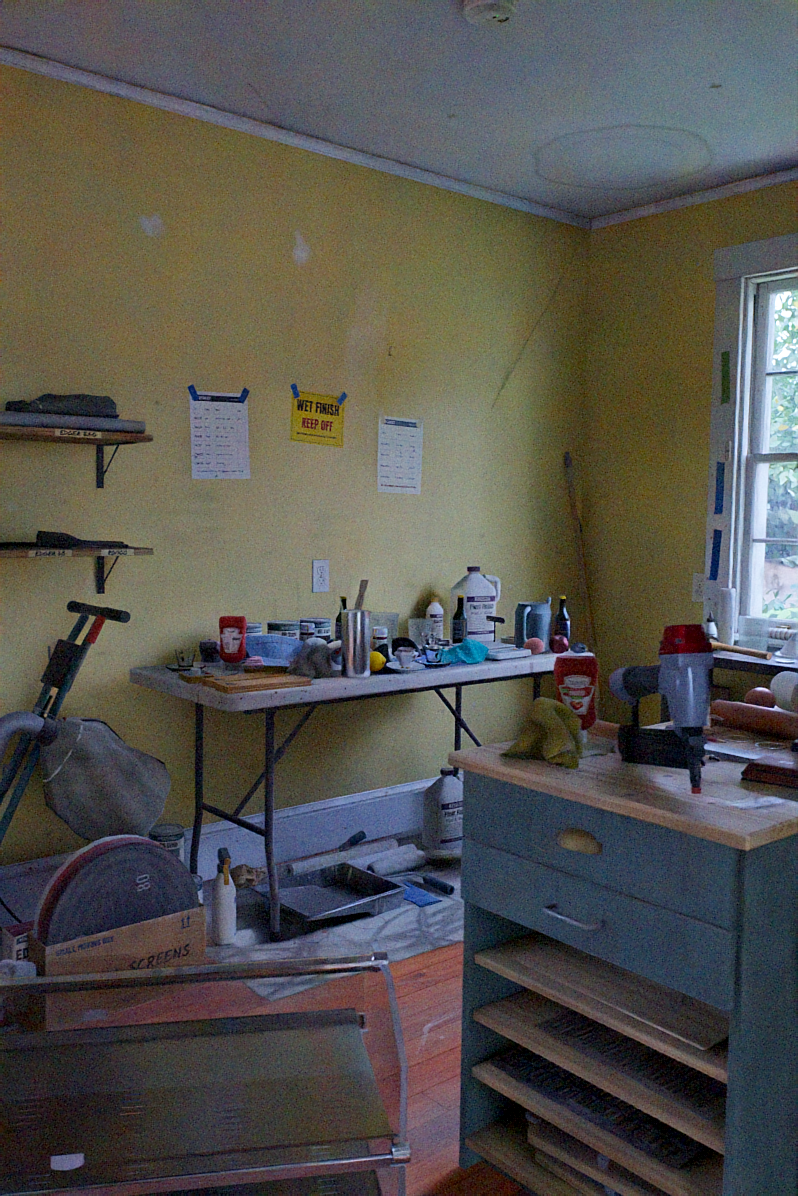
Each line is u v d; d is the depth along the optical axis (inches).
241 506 138.80
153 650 132.03
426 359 157.68
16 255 117.76
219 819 139.99
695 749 66.00
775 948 62.39
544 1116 72.97
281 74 121.56
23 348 118.98
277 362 140.83
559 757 71.70
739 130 136.91
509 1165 75.15
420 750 162.46
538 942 79.86
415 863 143.43
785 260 151.48
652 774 71.05
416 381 156.72
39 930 99.29
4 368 117.78
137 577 129.93
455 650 136.18
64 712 125.10
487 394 166.36
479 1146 77.40
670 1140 68.44
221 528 137.09
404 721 159.92
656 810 62.80
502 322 167.38
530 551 175.31
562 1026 74.50
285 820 145.88
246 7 105.36
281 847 145.76
